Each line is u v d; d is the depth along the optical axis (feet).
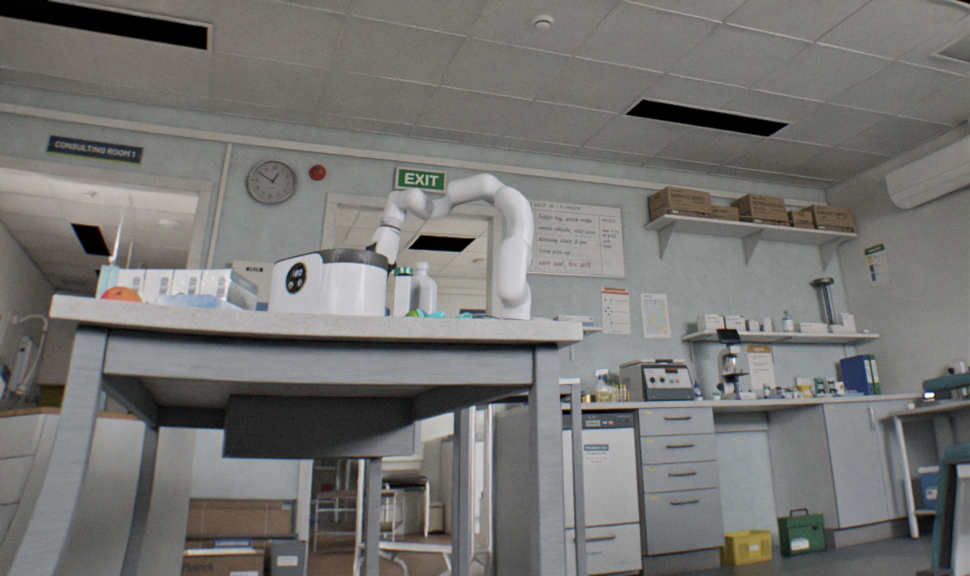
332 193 15.256
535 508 3.608
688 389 14.697
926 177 17.177
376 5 11.842
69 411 2.941
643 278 17.457
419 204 8.395
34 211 20.118
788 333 17.312
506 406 14.864
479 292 28.636
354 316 3.516
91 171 13.517
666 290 17.578
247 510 12.019
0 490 7.617
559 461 3.714
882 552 13.183
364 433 6.051
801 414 16.145
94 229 21.508
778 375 17.864
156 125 14.339
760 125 16.734
